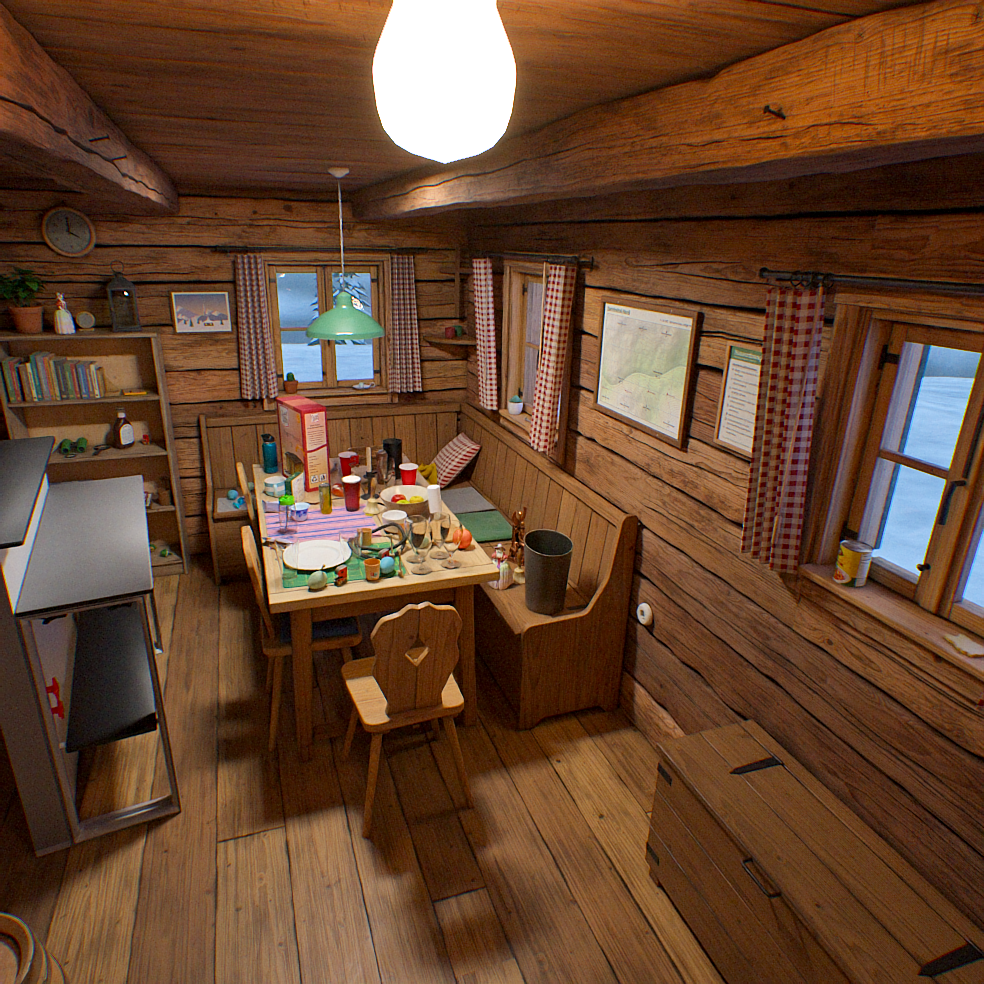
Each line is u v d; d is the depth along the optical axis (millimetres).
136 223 3680
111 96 1350
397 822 2416
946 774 1564
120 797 2499
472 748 2776
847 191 1662
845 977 1454
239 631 3563
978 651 1461
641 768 2685
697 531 2365
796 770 1963
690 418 2340
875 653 1716
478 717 2958
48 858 2251
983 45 668
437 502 2995
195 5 810
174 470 3947
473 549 2769
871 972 1421
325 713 2963
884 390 1690
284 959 1950
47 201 3518
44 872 2201
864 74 793
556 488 3322
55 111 1014
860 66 797
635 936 2032
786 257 1863
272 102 1372
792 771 1959
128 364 3885
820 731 1918
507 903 2127
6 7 827
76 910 2081
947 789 1564
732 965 1830
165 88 1264
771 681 2113
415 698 2275
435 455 4638
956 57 693
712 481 2264
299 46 971
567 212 3020
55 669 2490
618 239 2656
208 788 2547
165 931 2022
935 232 1464
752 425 2040
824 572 1821
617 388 2755
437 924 2057
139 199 2289
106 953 1958
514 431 3828
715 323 2163
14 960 1392
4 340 3425
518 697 2835
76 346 3770
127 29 906
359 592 2430
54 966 1451
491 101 584
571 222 3178
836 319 1703
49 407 3828
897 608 1646
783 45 907
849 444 1748
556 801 2520
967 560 1540
